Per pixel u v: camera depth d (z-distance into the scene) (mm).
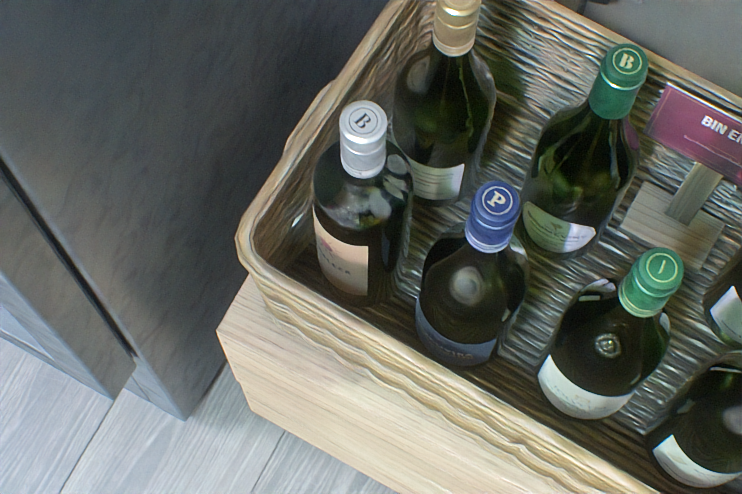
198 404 1421
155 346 1123
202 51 874
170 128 890
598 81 835
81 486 1389
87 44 703
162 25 788
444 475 1144
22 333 1072
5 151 676
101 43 719
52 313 862
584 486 937
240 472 1396
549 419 1035
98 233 860
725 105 962
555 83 1072
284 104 1129
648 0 1183
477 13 836
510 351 1059
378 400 1049
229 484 1391
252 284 1082
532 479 1029
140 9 746
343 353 1002
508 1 1007
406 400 1038
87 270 875
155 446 1404
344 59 1249
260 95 1049
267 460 1401
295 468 1398
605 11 1235
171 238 1014
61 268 837
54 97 697
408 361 889
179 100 879
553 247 1046
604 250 1097
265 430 1412
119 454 1401
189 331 1206
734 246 1090
